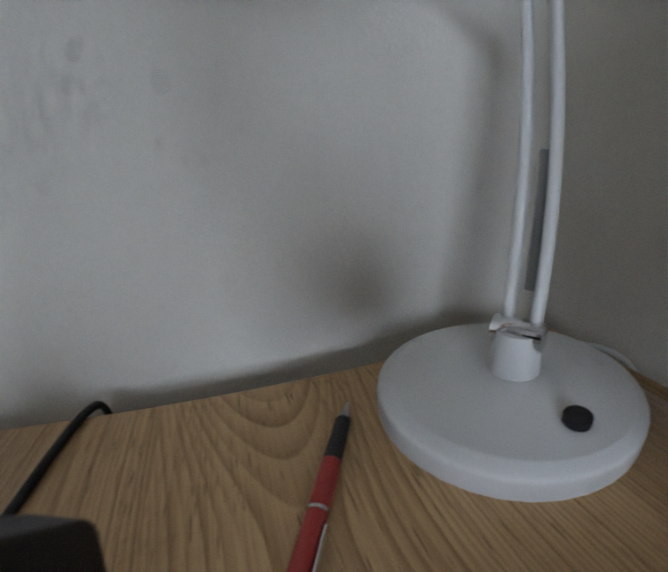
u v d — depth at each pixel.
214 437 0.198
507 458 0.143
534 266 0.193
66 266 0.227
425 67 0.259
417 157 0.282
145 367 0.270
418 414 0.180
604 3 0.214
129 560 0.119
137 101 0.209
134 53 0.197
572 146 0.295
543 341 0.185
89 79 0.193
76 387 0.256
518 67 0.281
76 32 0.179
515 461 0.141
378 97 0.257
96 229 0.227
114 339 0.255
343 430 0.187
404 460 0.173
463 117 0.282
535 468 0.136
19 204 0.203
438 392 0.195
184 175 0.236
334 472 0.159
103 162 0.215
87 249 0.229
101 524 0.135
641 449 0.150
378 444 0.187
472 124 0.287
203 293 0.267
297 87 0.238
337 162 0.265
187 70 0.212
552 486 0.132
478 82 0.275
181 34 0.202
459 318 0.347
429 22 0.246
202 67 0.214
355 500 0.152
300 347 0.305
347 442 0.190
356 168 0.271
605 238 0.284
